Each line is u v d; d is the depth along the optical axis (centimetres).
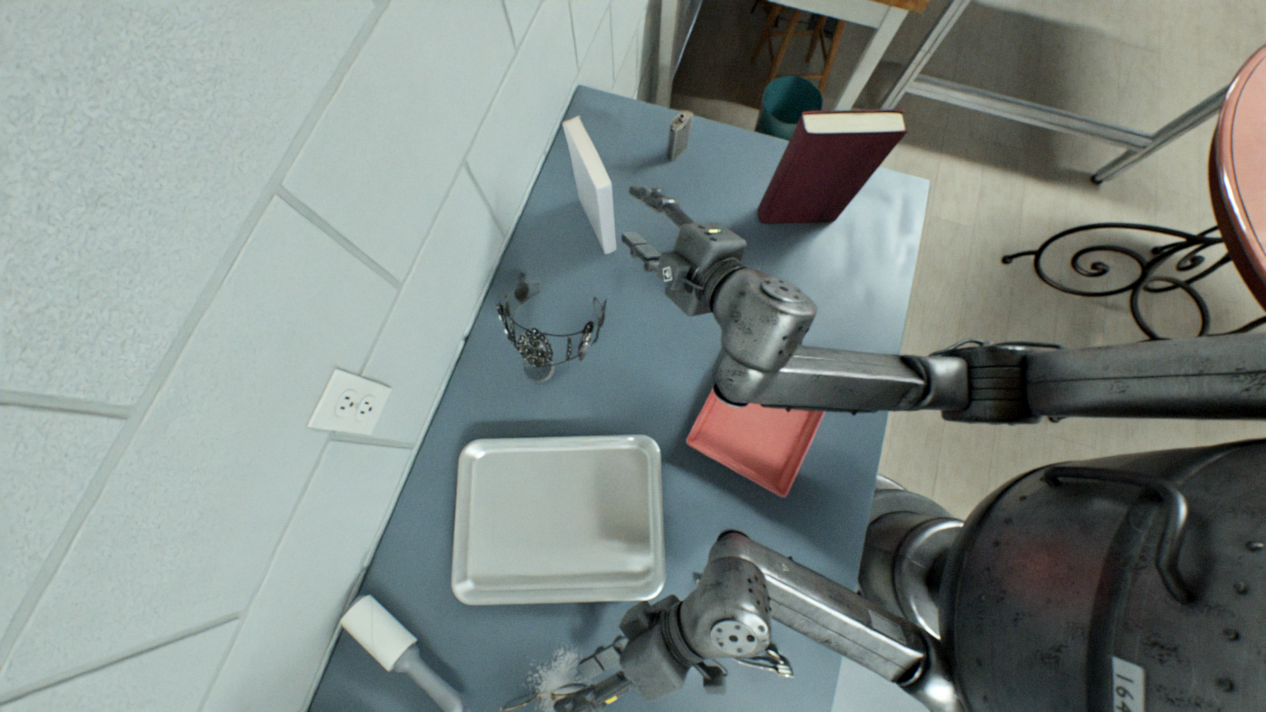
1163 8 197.8
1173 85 187.3
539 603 65.6
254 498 42.7
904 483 147.4
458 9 49.2
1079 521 37.5
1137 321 139.4
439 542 67.6
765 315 39.8
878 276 78.4
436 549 67.4
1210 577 27.3
